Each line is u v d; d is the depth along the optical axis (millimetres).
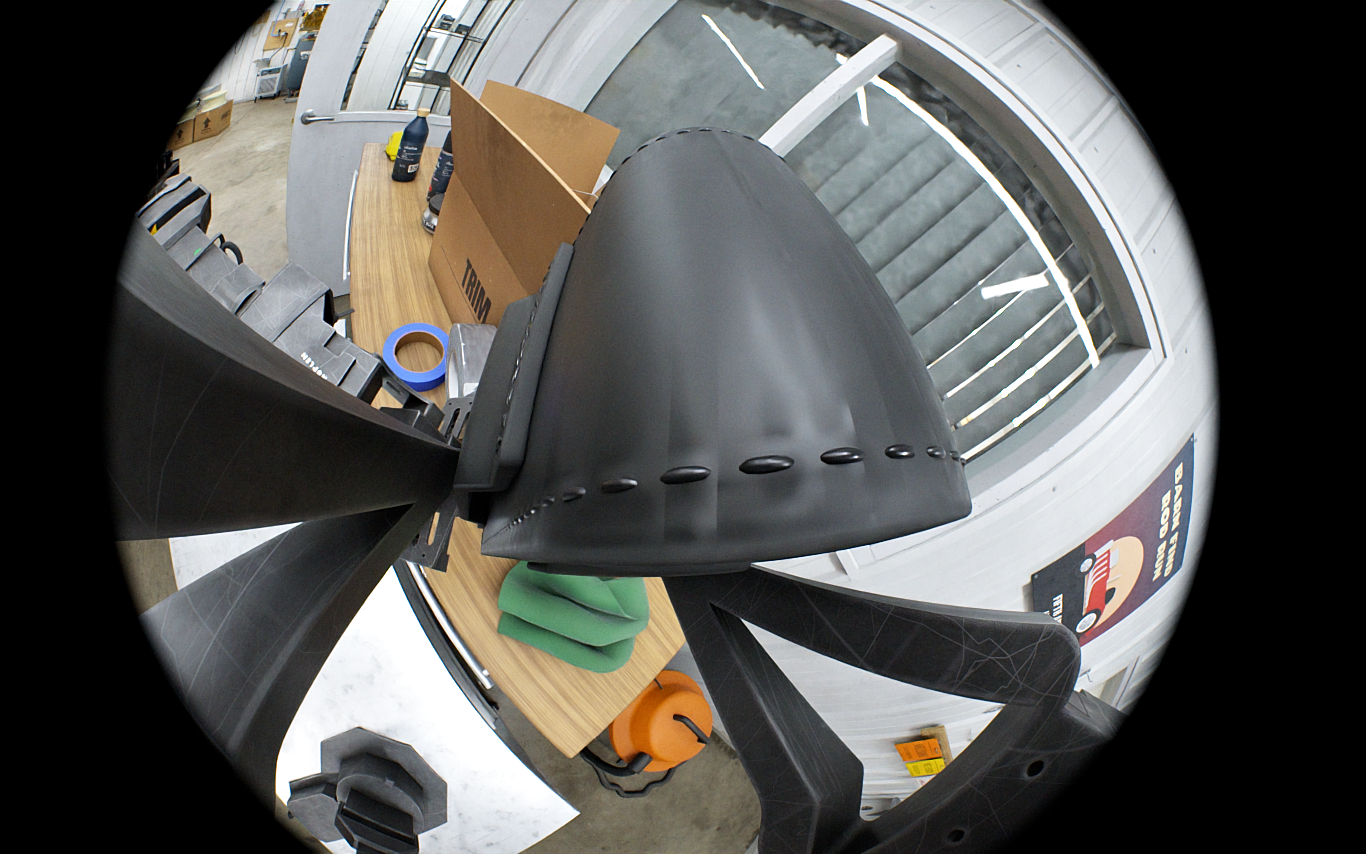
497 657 267
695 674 1059
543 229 213
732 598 50
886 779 528
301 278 98
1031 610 283
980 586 388
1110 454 161
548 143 439
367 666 222
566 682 293
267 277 721
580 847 402
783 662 763
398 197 494
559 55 679
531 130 394
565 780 648
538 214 207
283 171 797
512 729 709
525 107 347
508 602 279
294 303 94
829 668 667
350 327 1069
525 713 240
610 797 661
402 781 113
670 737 602
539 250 237
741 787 907
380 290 388
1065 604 201
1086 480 209
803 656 716
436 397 389
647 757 561
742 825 702
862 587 579
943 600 449
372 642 250
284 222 828
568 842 407
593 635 293
